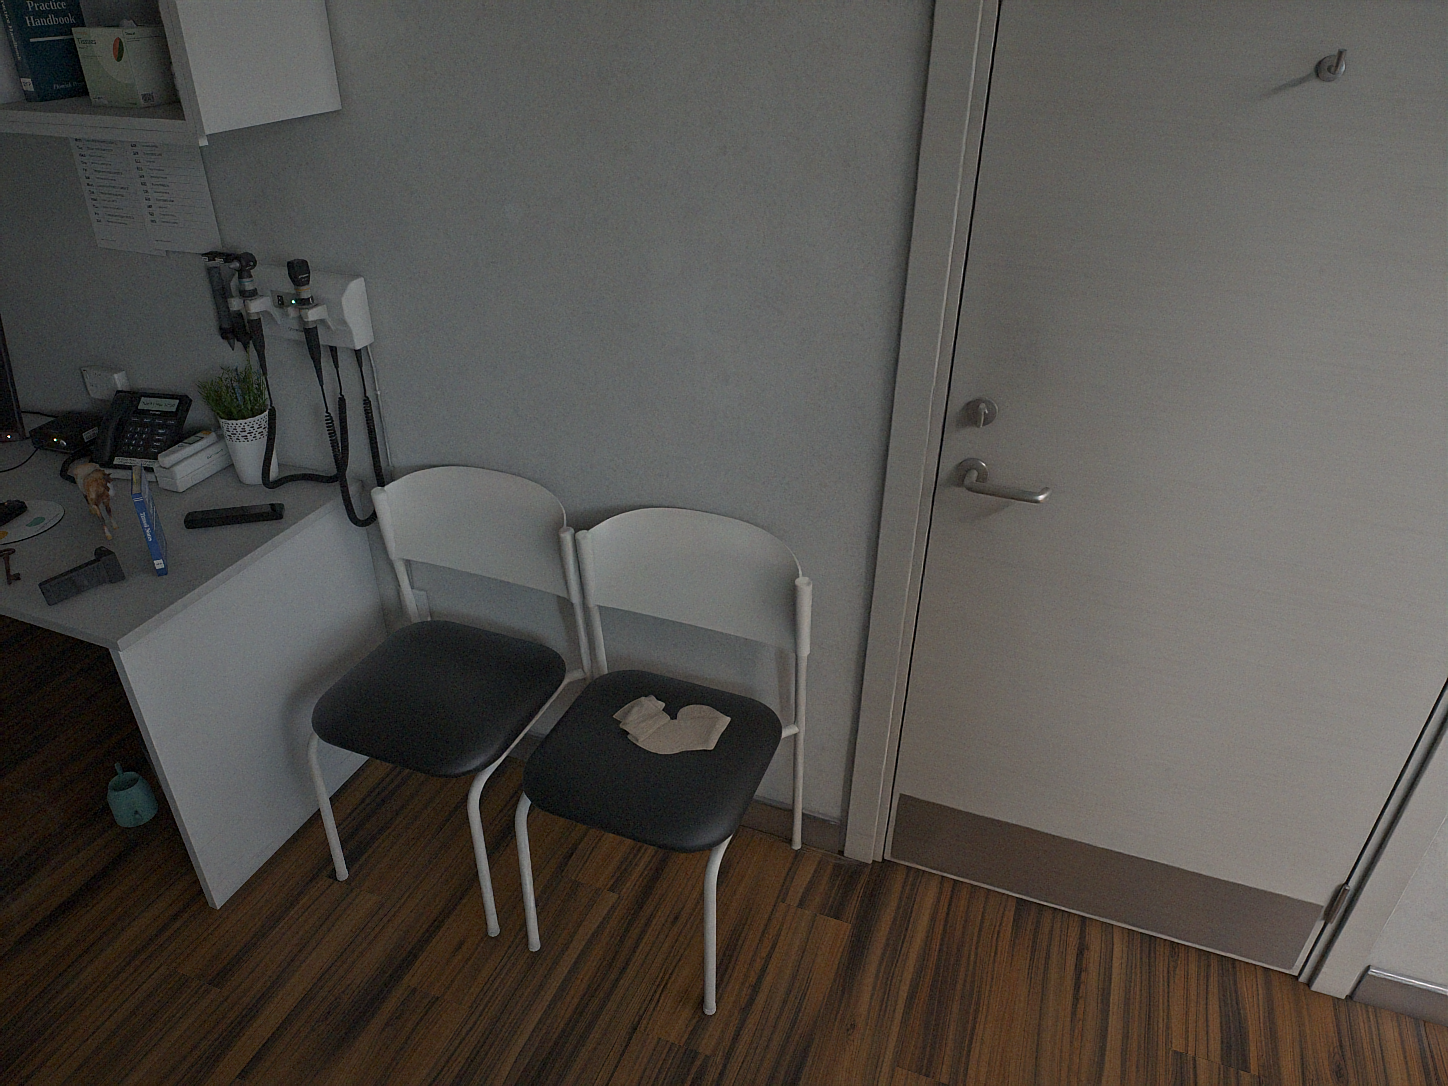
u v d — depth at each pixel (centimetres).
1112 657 179.6
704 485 193.1
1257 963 201.5
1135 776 190.2
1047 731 192.5
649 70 157.9
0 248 233.1
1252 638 168.1
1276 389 147.6
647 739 187.0
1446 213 129.2
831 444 178.8
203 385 230.3
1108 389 156.7
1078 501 167.6
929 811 213.4
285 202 196.3
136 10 184.6
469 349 197.5
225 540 202.5
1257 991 197.4
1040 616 180.8
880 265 159.9
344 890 216.5
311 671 225.1
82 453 234.0
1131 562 169.4
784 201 160.5
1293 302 141.1
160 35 168.6
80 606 181.4
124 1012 189.9
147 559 195.8
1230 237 140.1
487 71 167.8
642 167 166.3
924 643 192.9
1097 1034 189.3
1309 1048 186.7
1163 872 198.7
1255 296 142.6
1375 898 181.6
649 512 197.3
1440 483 145.5
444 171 180.1
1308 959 196.1
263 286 199.7
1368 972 191.1
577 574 201.5
